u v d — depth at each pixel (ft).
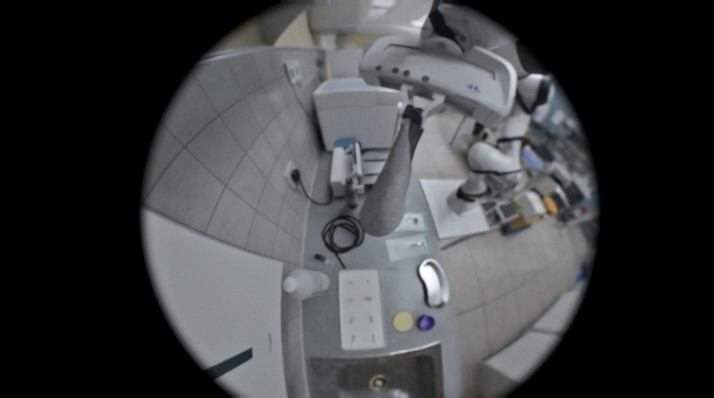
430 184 2.532
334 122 2.077
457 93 0.324
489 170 1.342
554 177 5.032
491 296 3.712
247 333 0.313
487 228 2.095
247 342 0.294
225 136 0.533
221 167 0.541
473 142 6.486
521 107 0.833
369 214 0.928
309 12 0.952
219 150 0.509
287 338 0.920
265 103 0.847
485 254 4.557
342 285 1.503
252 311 0.380
